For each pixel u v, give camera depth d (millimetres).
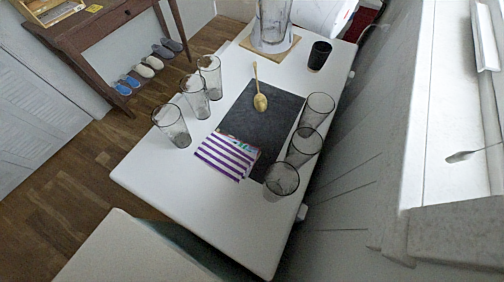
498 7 394
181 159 565
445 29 428
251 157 558
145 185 526
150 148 583
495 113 296
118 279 407
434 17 454
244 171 535
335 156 704
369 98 634
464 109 314
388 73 570
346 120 795
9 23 992
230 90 703
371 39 1111
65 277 408
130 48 1647
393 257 212
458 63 371
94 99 1558
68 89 1348
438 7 475
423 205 238
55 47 1119
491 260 139
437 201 241
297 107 660
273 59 772
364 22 1103
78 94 1420
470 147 279
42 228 1238
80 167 1448
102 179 1402
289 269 612
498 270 139
